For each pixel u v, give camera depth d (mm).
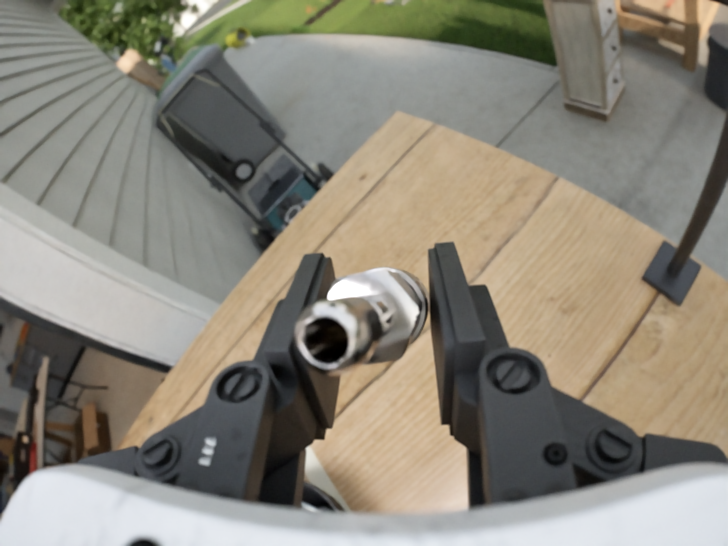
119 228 841
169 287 796
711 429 207
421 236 515
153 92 4249
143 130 1763
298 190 1827
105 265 624
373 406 435
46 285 535
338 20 3537
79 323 628
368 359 73
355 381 466
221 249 1416
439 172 551
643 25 1097
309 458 446
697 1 706
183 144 2392
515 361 55
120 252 766
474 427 57
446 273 75
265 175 1990
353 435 430
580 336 337
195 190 1742
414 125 637
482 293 80
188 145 2544
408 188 571
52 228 529
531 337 369
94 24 5382
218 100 2162
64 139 848
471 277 443
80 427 2410
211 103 2147
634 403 273
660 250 306
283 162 2038
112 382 2688
